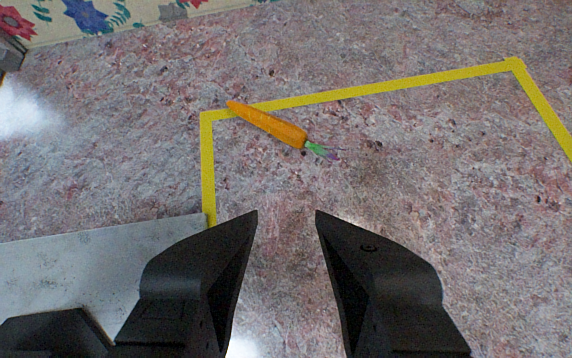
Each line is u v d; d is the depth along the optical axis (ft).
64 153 1.227
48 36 1.502
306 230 0.968
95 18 1.440
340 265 0.366
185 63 1.371
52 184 1.167
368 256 0.250
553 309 0.796
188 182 1.098
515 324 0.792
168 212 1.055
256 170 1.086
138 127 1.240
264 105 1.209
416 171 1.010
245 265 0.396
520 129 1.031
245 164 1.102
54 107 1.349
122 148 1.202
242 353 0.839
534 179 0.951
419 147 1.047
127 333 0.198
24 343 0.854
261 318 0.872
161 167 1.141
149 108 1.278
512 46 1.189
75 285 0.939
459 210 0.937
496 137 1.029
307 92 1.213
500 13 1.272
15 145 1.278
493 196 0.944
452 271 0.865
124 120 1.266
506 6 1.285
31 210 1.127
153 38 1.474
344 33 1.332
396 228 0.937
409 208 0.959
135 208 1.078
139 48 1.454
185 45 1.424
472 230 0.907
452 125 1.069
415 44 1.254
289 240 0.961
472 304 0.823
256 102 1.222
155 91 1.317
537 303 0.806
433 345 0.185
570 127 1.012
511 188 0.948
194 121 1.218
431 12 1.323
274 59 1.314
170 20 1.508
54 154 1.231
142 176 1.133
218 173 1.099
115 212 1.080
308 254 0.935
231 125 1.187
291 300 0.883
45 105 1.362
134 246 0.971
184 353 0.191
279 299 0.888
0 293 0.957
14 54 1.479
